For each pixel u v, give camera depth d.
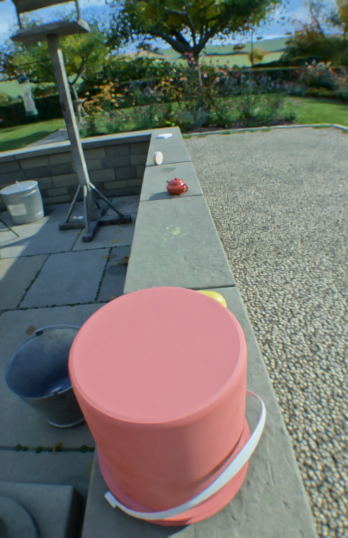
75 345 0.243
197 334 0.239
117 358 0.227
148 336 0.243
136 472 0.221
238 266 1.479
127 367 0.219
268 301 1.235
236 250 1.611
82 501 0.758
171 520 0.268
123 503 0.272
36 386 1.002
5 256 2.088
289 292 1.267
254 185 2.472
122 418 0.185
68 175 2.801
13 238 2.346
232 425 0.221
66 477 0.818
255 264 1.477
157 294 0.289
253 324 1.134
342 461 0.681
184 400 0.191
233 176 2.743
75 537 0.663
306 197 2.142
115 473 0.253
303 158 3.068
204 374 0.206
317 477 0.661
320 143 3.635
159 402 0.192
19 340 1.339
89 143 2.611
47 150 2.637
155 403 0.191
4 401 1.063
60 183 2.844
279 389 0.888
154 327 0.251
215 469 0.236
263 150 3.523
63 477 0.818
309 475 0.669
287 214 1.927
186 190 1.095
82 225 2.343
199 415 0.184
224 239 1.732
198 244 0.778
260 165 2.971
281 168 2.818
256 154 3.381
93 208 2.269
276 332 1.086
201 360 0.216
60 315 1.462
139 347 0.234
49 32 1.572
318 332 1.058
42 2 1.642
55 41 1.642
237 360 0.213
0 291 1.708
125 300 0.287
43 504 0.675
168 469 0.211
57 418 0.893
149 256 0.753
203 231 0.838
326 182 2.379
